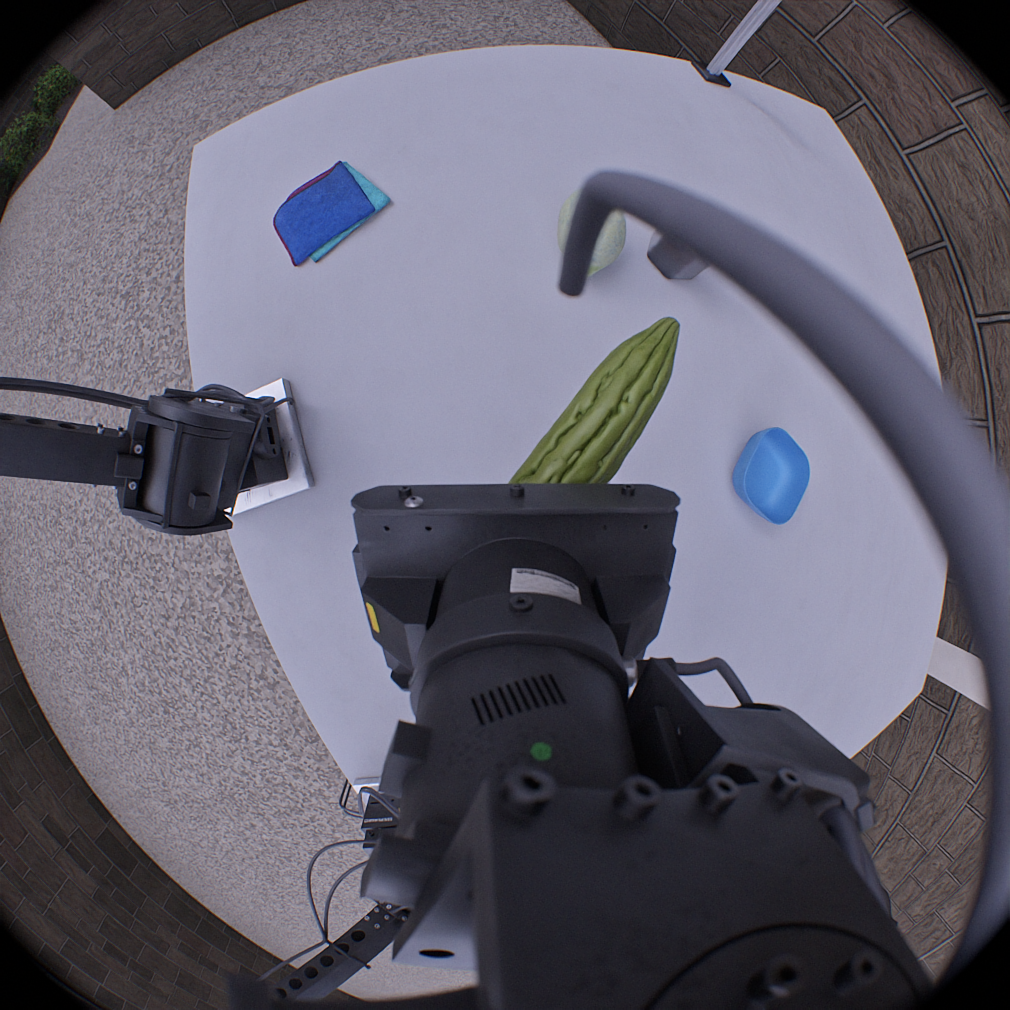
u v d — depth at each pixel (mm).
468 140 350
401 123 337
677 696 94
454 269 379
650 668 112
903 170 328
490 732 72
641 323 401
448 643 98
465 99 335
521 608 99
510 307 389
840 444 442
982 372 394
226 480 286
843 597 481
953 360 484
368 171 348
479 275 382
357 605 424
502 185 365
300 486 385
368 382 391
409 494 134
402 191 357
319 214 339
